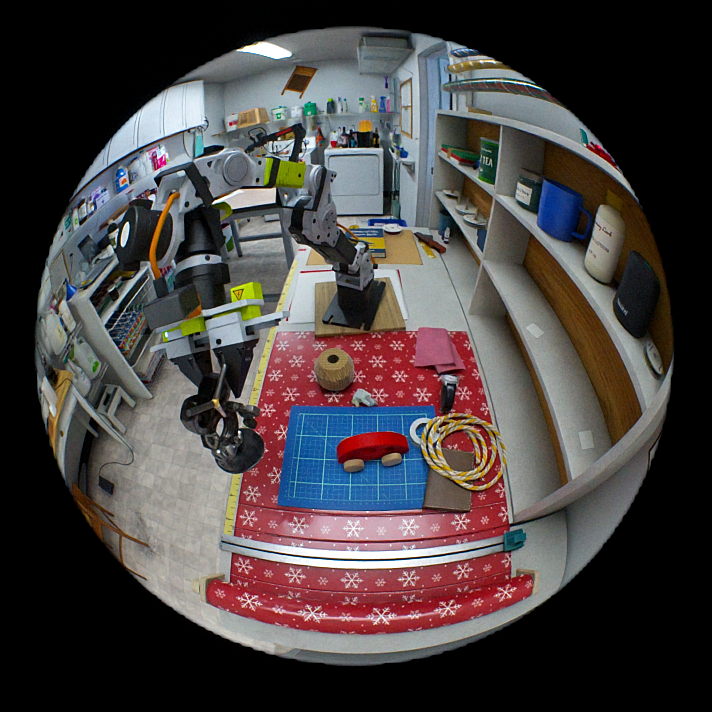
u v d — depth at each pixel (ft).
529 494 1.446
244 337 0.937
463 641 0.789
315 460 1.729
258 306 1.002
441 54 3.018
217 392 0.924
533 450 1.660
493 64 0.943
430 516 1.450
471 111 1.859
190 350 0.963
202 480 4.322
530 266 2.027
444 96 4.926
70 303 3.267
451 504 1.438
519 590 0.795
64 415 2.567
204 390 0.927
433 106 4.863
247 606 0.841
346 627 0.797
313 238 1.595
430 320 2.581
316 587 1.162
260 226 11.447
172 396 5.580
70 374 2.858
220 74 5.801
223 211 1.010
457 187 3.414
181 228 0.794
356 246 2.216
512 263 2.159
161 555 3.083
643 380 0.585
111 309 4.185
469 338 2.414
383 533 1.399
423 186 6.549
